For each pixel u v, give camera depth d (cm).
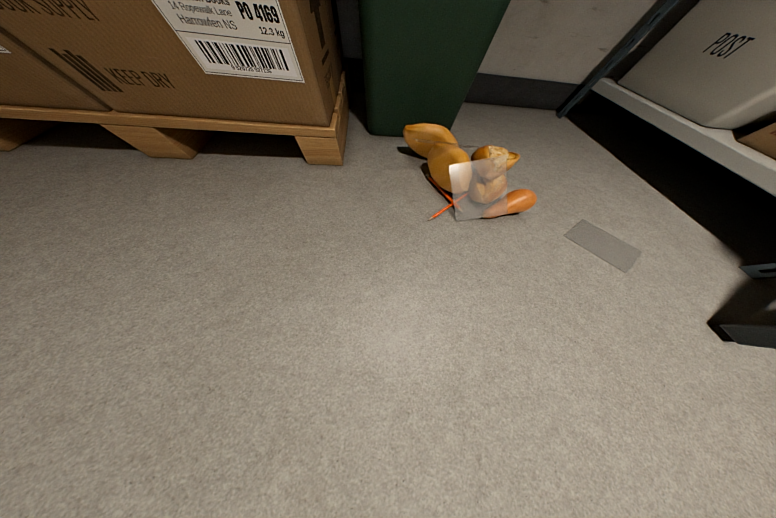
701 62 43.1
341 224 33.6
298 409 19.6
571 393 22.8
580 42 57.0
